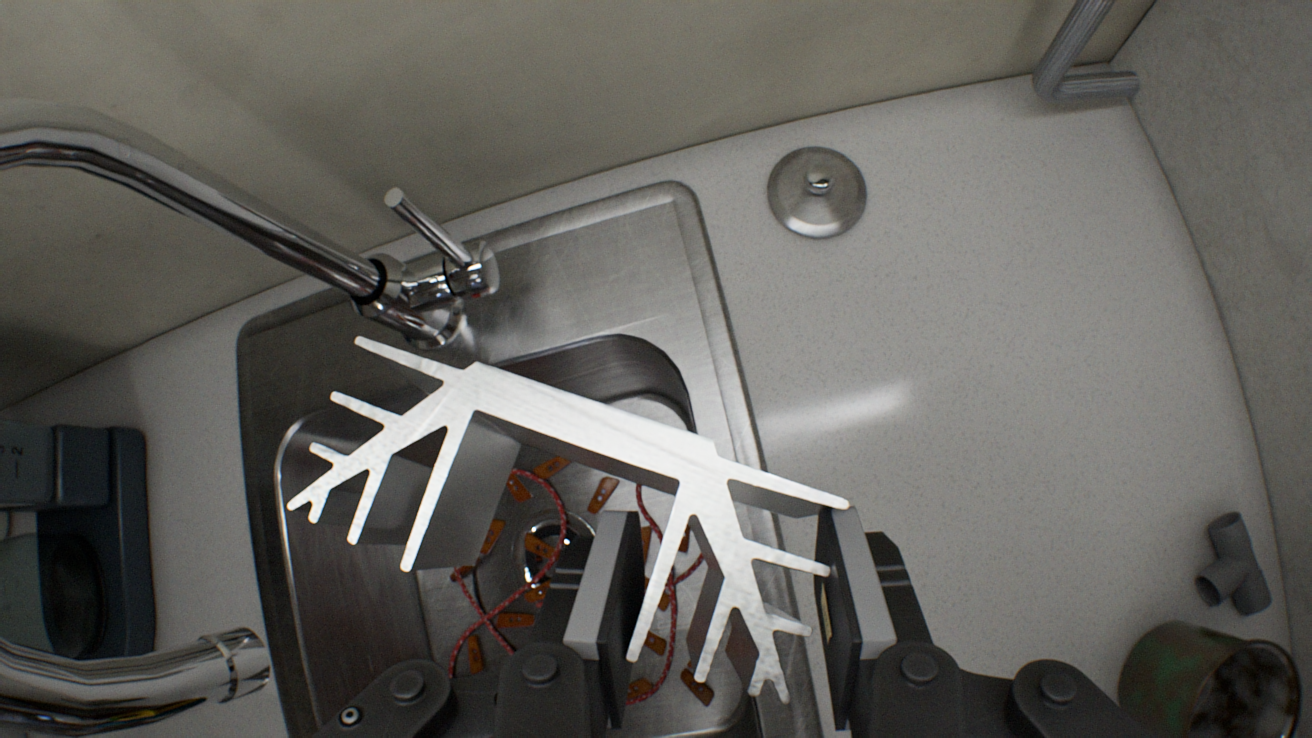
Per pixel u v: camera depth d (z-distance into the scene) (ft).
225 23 0.688
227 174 1.013
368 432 1.648
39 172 0.788
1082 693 0.194
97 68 0.656
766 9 0.949
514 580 1.797
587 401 0.356
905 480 1.132
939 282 1.191
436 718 0.228
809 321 1.229
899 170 1.252
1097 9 0.768
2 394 1.627
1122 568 1.000
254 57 0.770
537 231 1.370
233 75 0.787
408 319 1.207
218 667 0.523
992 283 1.168
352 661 1.443
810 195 1.251
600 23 0.916
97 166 0.524
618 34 0.951
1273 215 0.825
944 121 1.253
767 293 1.257
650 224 1.326
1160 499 1.007
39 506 1.211
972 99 1.250
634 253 1.320
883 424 1.161
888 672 0.229
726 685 1.621
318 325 1.449
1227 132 0.890
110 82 0.692
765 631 0.312
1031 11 1.008
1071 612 1.007
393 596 1.705
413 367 0.366
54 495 1.190
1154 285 1.089
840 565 0.305
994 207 1.196
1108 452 1.052
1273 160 0.789
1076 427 1.077
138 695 0.415
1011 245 1.174
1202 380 1.028
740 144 1.333
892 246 1.225
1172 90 1.013
